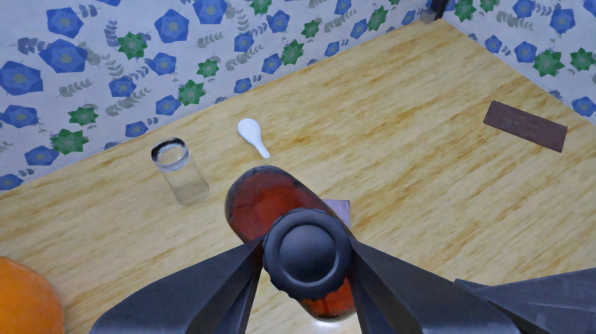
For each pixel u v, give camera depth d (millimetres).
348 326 515
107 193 651
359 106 766
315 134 723
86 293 548
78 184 663
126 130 701
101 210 631
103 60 572
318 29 775
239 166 681
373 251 117
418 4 895
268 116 754
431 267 563
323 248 114
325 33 796
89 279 561
